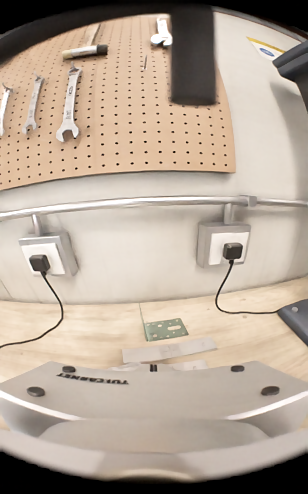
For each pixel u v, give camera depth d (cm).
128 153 27.6
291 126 27.6
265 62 15.9
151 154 28.1
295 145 30.2
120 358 26.3
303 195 36.5
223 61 17.8
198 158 29.0
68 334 31.9
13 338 27.2
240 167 32.5
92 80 18.7
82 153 26.5
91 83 19.2
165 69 18.6
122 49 13.8
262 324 32.3
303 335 23.9
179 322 36.3
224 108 24.2
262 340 27.5
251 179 33.8
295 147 30.4
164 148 27.7
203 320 36.7
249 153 31.1
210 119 25.4
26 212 28.4
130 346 29.6
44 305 41.8
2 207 30.5
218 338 30.4
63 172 27.6
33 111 18.9
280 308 33.8
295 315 29.3
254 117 26.9
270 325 31.4
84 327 34.7
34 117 19.9
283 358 21.2
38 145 24.3
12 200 30.3
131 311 41.3
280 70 13.3
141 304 44.2
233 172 30.7
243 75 20.3
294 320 28.1
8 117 19.5
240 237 33.6
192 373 5.4
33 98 17.2
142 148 27.4
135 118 24.5
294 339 25.2
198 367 23.0
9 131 21.3
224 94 22.4
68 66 15.1
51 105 20.5
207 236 33.8
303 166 32.9
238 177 33.5
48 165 26.6
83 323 36.1
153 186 33.0
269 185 34.7
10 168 25.3
